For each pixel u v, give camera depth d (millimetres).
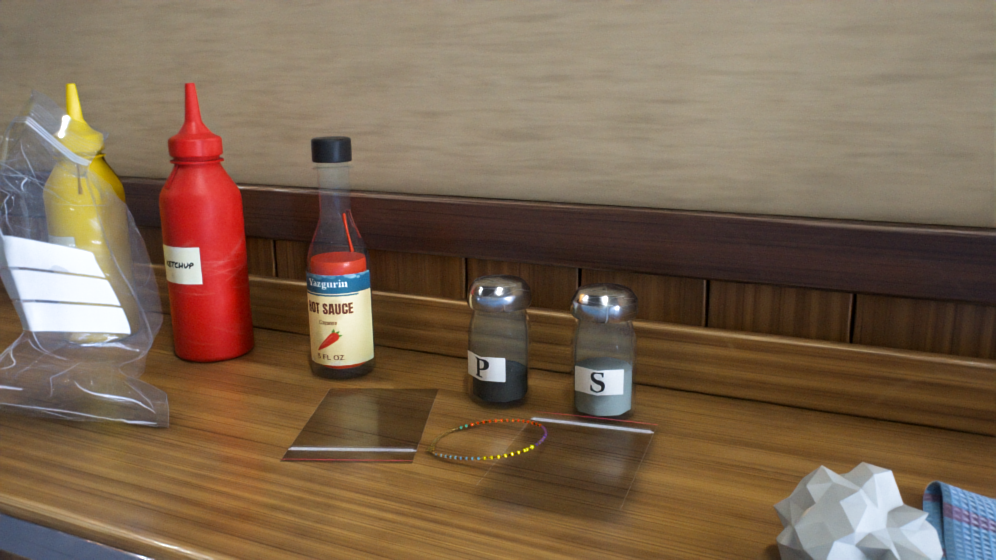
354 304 628
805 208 572
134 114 811
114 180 721
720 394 598
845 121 550
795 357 570
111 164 838
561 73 624
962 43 513
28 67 858
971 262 524
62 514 457
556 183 644
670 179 607
